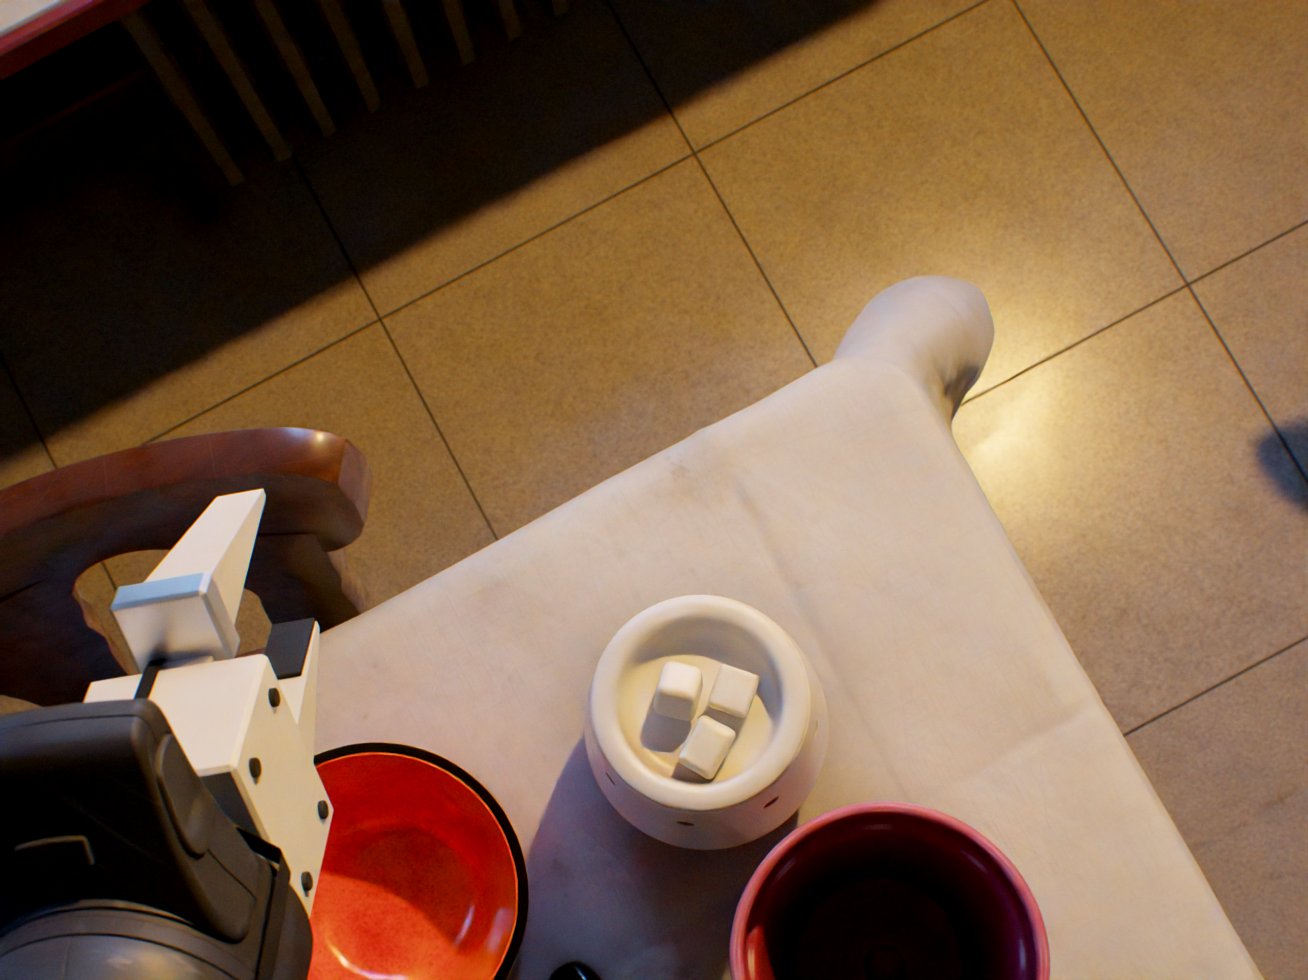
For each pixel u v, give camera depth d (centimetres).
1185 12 188.0
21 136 186.3
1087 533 181.2
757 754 92.0
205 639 62.5
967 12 189.4
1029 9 189.0
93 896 52.9
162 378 189.2
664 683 90.7
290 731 63.0
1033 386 183.5
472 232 189.3
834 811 91.3
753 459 107.0
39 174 193.1
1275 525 180.2
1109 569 180.6
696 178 188.7
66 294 191.1
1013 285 185.1
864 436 106.8
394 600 108.0
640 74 190.6
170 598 61.7
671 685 90.6
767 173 188.3
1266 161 185.3
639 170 189.1
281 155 174.7
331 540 110.0
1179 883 102.3
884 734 104.4
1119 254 184.9
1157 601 179.8
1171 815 176.9
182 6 148.0
